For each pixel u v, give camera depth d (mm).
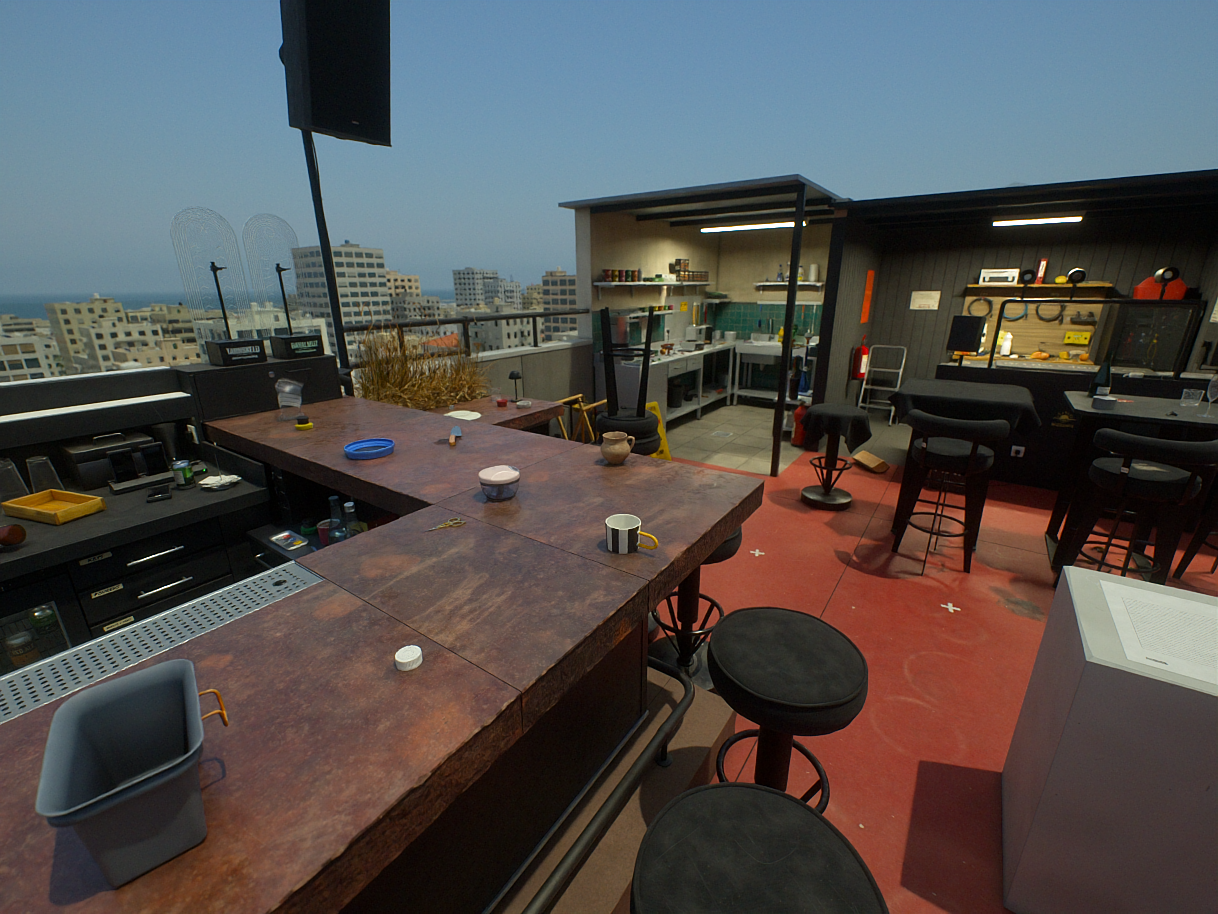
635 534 1251
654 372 5694
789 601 2961
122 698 670
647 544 1304
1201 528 3040
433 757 720
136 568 1940
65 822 507
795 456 5436
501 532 1374
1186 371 4993
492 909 1338
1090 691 1251
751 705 1272
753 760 1977
